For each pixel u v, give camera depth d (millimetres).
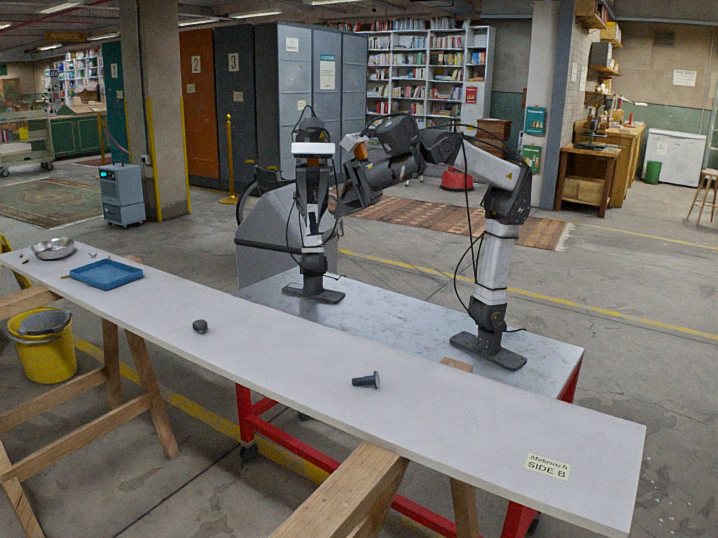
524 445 801
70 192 6129
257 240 2196
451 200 5870
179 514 1520
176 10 4409
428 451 791
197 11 11920
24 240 4216
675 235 4714
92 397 2093
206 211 5208
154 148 4571
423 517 1296
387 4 9148
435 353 1234
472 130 9003
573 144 5666
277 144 5526
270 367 1025
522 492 702
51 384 2165
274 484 1669
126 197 4465
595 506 668
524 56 8774
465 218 5081
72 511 1489
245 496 1611
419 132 959
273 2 9894
